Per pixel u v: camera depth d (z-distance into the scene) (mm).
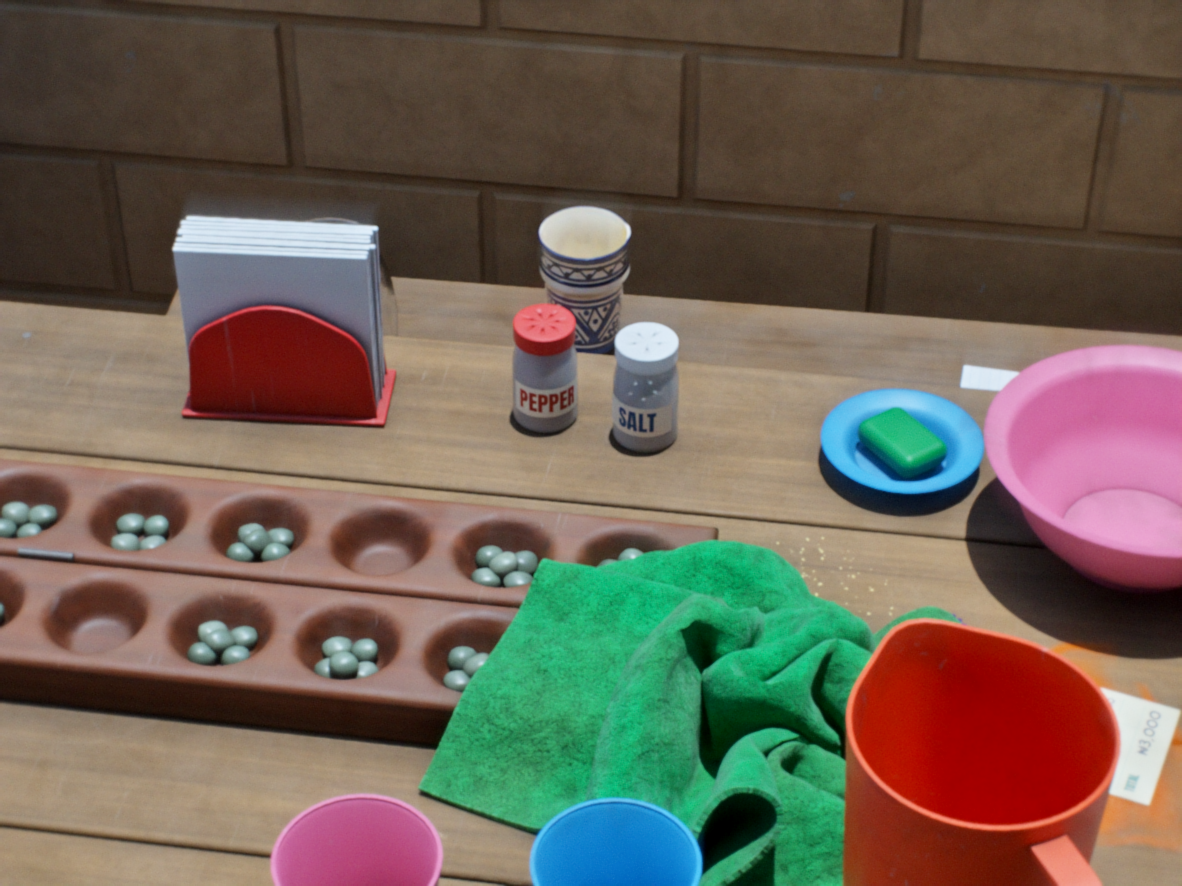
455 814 1275
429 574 1368
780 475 1488
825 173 2135
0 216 2301
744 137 2123
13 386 1557
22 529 1415
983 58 2038
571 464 1496
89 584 1367
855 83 2072
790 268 2205
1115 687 1346
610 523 1402
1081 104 2054
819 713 1273
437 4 2082
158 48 2152
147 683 1314
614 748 1240
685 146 2143
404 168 2197
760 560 1355
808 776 1254
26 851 1256
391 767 1301
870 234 2168
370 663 1328
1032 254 2156
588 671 1295
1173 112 2045
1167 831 1266
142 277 2322
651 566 1349
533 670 1295
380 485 1481
